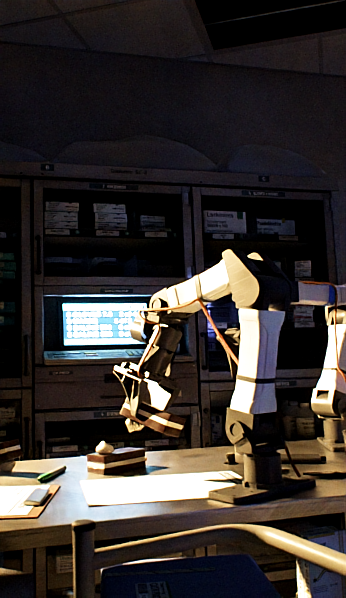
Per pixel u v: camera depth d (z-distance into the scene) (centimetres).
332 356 153.3
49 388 226.9
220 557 134.7
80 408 232.8
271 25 307.4
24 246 231.7
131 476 117.9
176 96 337.2
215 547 234.3
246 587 115.8
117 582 120.7
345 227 352.7
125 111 328.5
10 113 312.7
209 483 108.4
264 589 115.2
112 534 85.4
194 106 339.1
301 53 336.5
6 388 226.2
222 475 115.7
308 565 136.6
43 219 235.6
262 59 342.0
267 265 105.6
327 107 360.6
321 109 359.4
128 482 111.4
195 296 113.7
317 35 317.1
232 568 126.4
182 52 331.8
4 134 310.5
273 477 98.5
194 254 249.0
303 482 102.5
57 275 234.1
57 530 83.2
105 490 105.0
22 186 234.7
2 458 123.1
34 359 227.1
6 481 116.3
